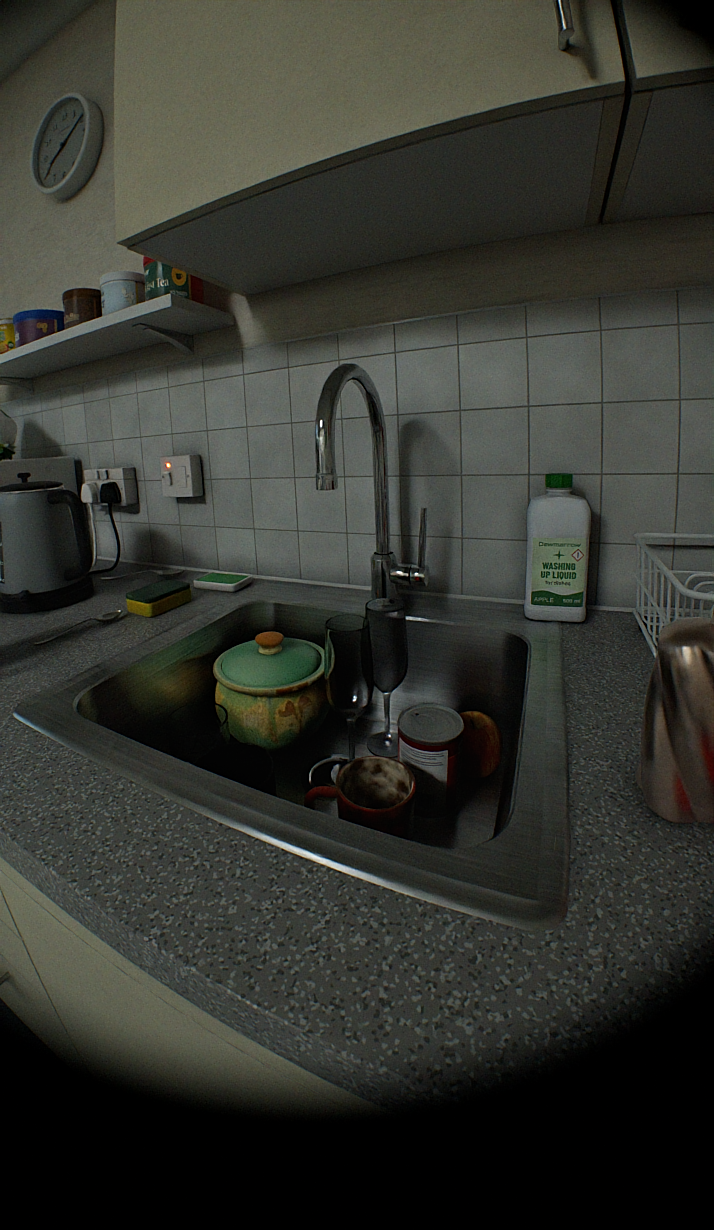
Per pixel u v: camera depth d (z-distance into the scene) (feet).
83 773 1.115
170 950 0.652
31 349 2.924
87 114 2.948
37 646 1.946
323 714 1.968
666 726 0.844
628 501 1.918
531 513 1.912
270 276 2.408
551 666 1.538
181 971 0.638
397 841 0.872
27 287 3.760
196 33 1.509
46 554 2.450
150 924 0.700
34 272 3.686
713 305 1.639
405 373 2.310
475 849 0.832
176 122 1.613
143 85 1.664
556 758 1.066
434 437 2.291
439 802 1.526
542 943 0.622
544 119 1.143
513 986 0.560
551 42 1.010
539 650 1.675
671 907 0.634
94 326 2.586
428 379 2.260
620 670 1.472
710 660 0.757
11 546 2.383
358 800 1.509
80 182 3.210
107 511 3.566
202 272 2.276
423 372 2.266
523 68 1.058
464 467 2.244
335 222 1.818
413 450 2.352
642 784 0.884
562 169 1.399
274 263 2.229
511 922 0.666
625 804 0.894
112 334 2.721
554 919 0.654
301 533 2.743
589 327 1.886
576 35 0.978
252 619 2.458
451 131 1.229
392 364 2.334
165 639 1.990
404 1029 0.518
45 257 3.588
